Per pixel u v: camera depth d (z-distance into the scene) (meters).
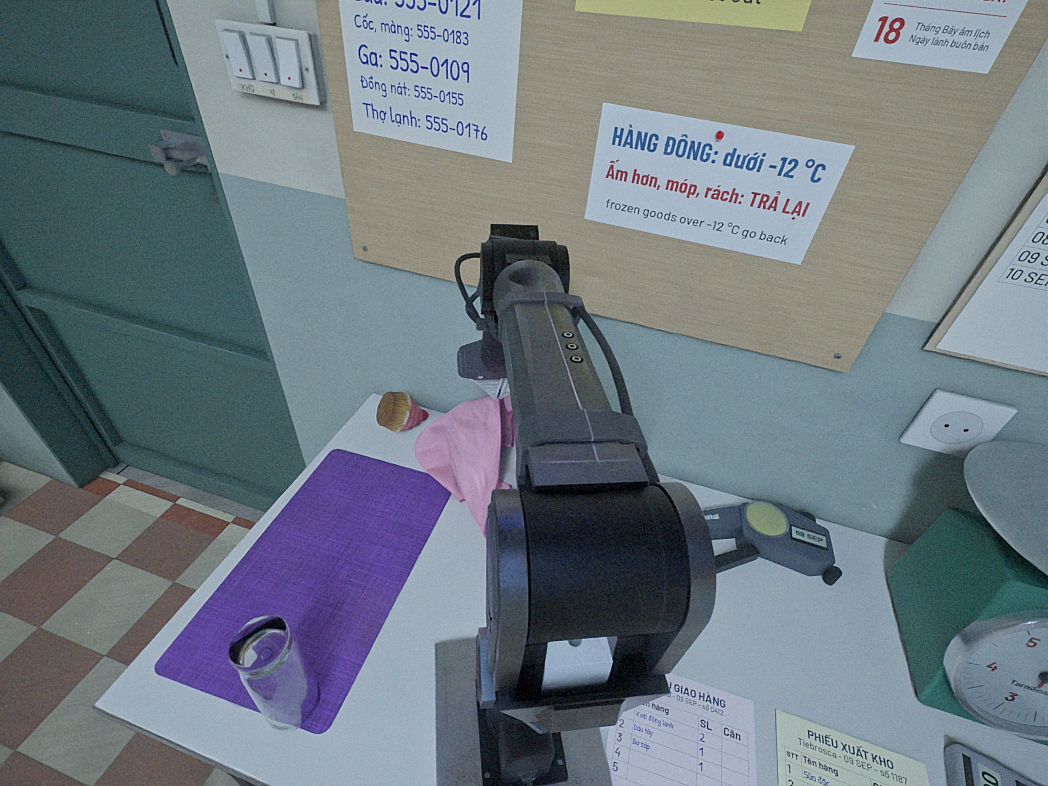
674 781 0.496
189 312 1.146
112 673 1.198
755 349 0.623
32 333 1.330
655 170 0.537
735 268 0.573
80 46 0.830
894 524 0.733
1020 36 0.401
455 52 0.527
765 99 0.473
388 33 0.535
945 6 0.403
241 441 1.407
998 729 0.554
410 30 0.527
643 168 0.539
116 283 1.162
